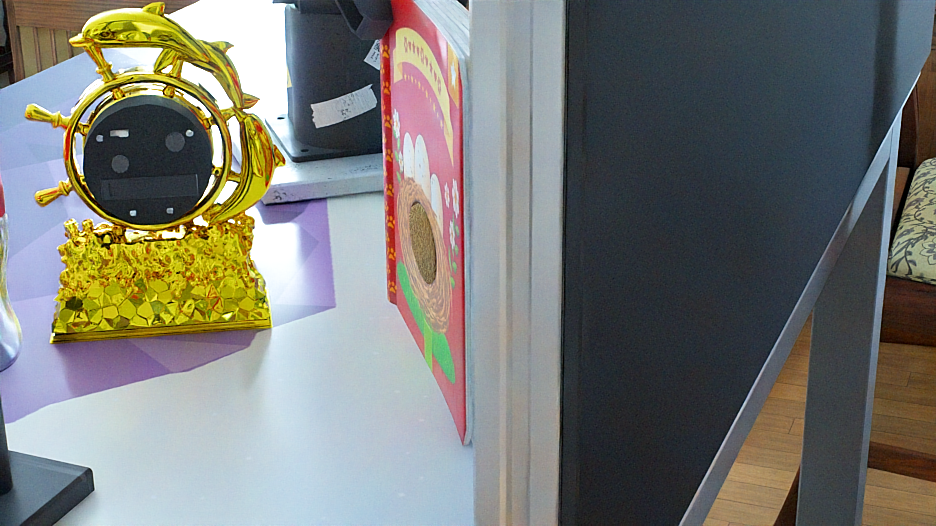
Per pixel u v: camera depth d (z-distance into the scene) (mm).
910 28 1147
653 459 601
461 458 711
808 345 2873
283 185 993
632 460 572
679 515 657
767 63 695
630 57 498
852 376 1353
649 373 577
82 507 677
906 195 2412
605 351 519
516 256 497
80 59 1297
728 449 821
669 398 612
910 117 2410
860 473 1391
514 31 470
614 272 516
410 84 764
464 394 704
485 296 499
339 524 663
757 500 2399
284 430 736
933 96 2735
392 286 857
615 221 508
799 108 782
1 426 656
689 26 561
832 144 892
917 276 2072
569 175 473
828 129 872
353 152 1037
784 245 796
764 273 757
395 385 776
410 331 828
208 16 1418
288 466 706
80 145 1103
